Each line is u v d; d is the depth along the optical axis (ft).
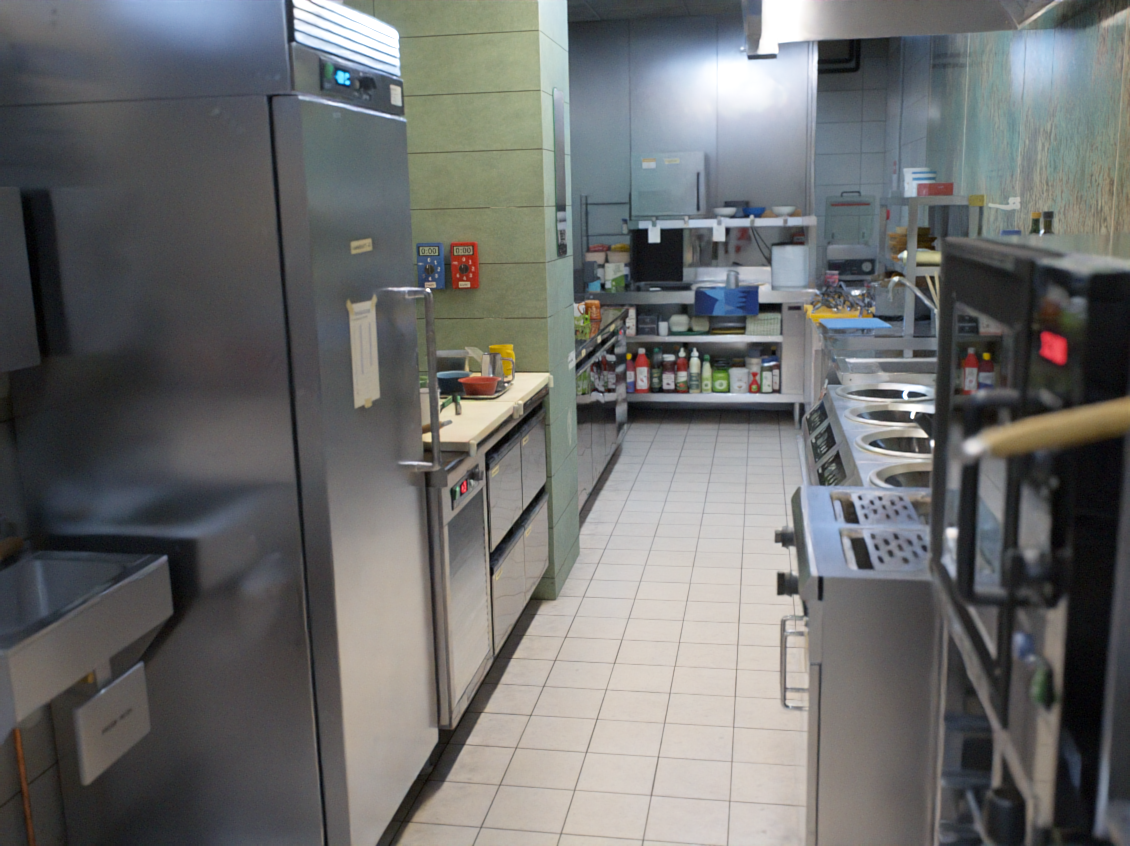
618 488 19.008
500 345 13.054
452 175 12.848
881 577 6.044
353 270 7.201
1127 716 3.327
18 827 7.217
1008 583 3.627
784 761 9.632
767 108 24.381
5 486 7.059
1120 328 3.122
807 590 6.121
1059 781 3.418
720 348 25.434
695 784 9.289
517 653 12.103
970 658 4.696
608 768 9.589
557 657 11.972
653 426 24.202
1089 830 3.432
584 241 25.681
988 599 4.033
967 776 5.989
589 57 24.826
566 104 14.095
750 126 24.520
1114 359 3.141
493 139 12.681
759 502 17.905
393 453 8.029
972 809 6.210
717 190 24.923
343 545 7.076
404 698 8.338
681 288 24.042
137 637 6.538
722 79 24.423
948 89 19.278
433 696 9.090
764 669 11.531
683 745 9.961
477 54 12.518
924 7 12.459
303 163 6.415
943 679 5.939
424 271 13.043
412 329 8.440
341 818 7.265
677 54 24.483
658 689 11.119
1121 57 10.026
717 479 19.453
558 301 13.677
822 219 29.657
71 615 5.905
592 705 10.801
